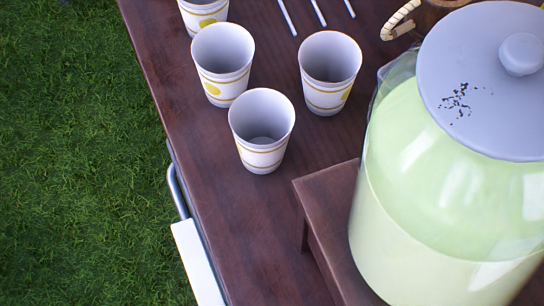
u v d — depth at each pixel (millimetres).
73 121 1968
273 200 1063
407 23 1158
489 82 588
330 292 956
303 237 984
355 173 890
